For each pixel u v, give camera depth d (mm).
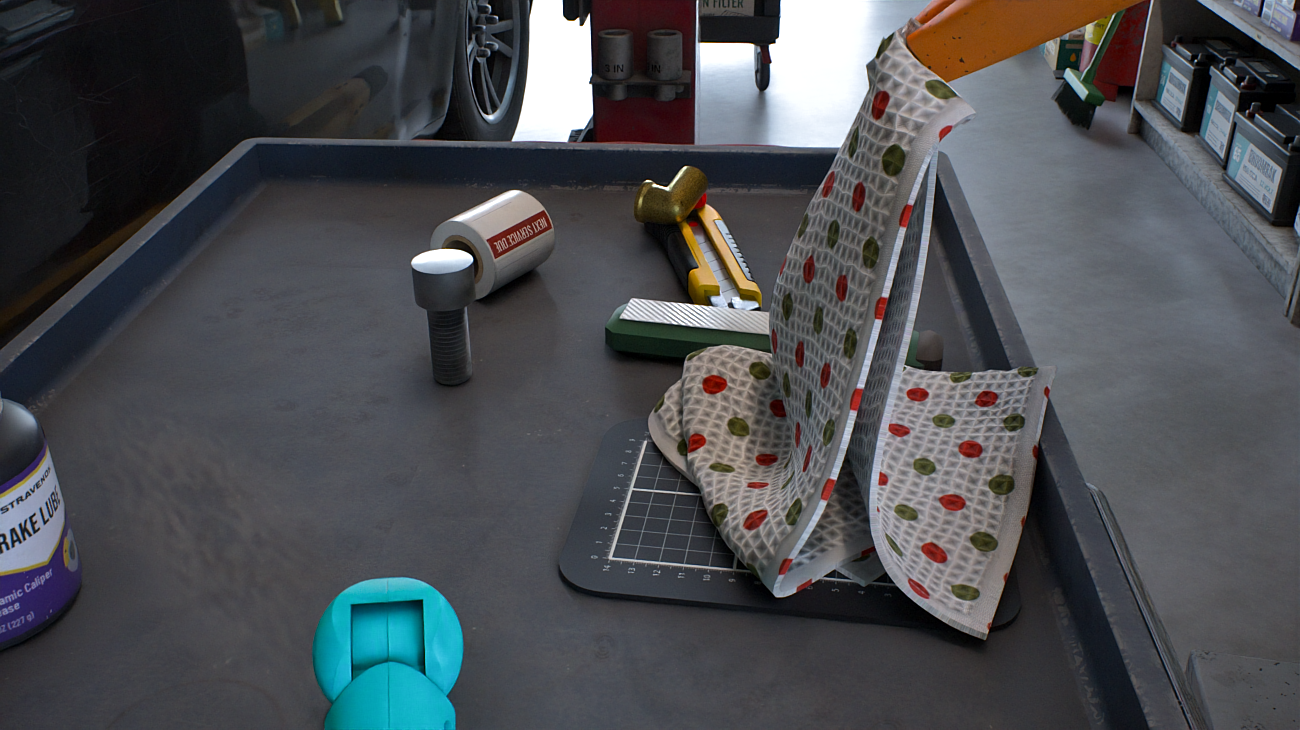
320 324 691
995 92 3915
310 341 673
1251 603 1708
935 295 718
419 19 2576
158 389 627
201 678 441
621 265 760
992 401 555
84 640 460
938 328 681
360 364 649
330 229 816
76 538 516
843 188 469
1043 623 464
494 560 500
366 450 575
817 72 4140
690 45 2199
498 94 3364
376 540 513
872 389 489
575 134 3218
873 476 456
